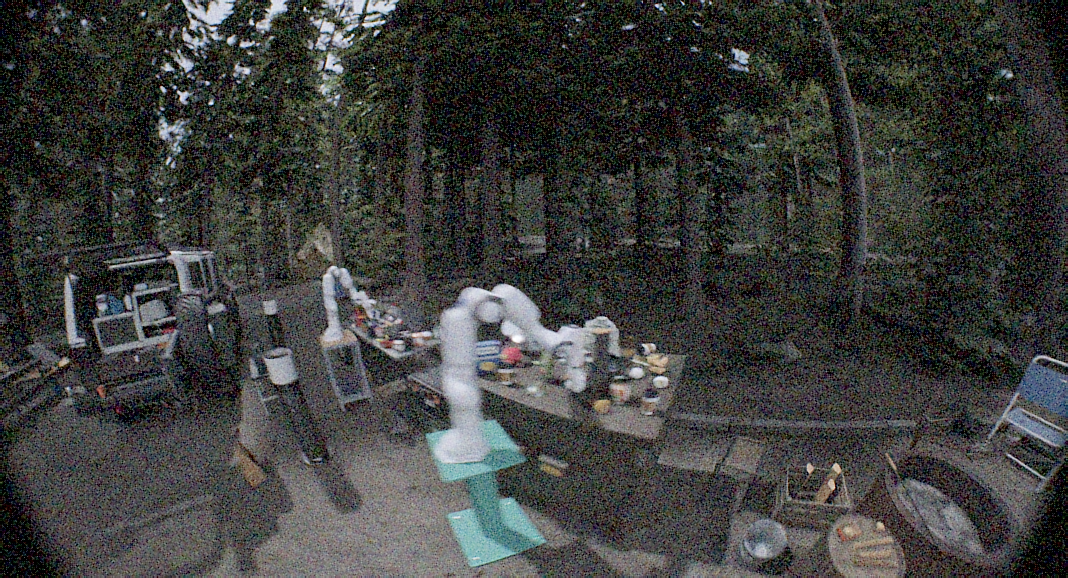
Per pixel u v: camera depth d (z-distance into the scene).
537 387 1.288
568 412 1.117
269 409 1.884
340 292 3.920
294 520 0.829
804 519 0.625
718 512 1.034
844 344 2.249
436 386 1.966
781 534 0.579
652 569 0.782
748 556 0.573
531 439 1.265
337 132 7.336
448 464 0.951
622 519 0.995
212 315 1.135
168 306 1.147
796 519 0.657
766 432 1.562
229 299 3.286
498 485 1.601
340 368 3.187
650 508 1.249
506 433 1.358
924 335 1.230
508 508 1.370
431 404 1.973
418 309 2.642
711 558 0.724
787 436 1.431
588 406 1.150
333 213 7.698
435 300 6.820
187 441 0.874
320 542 0.763
